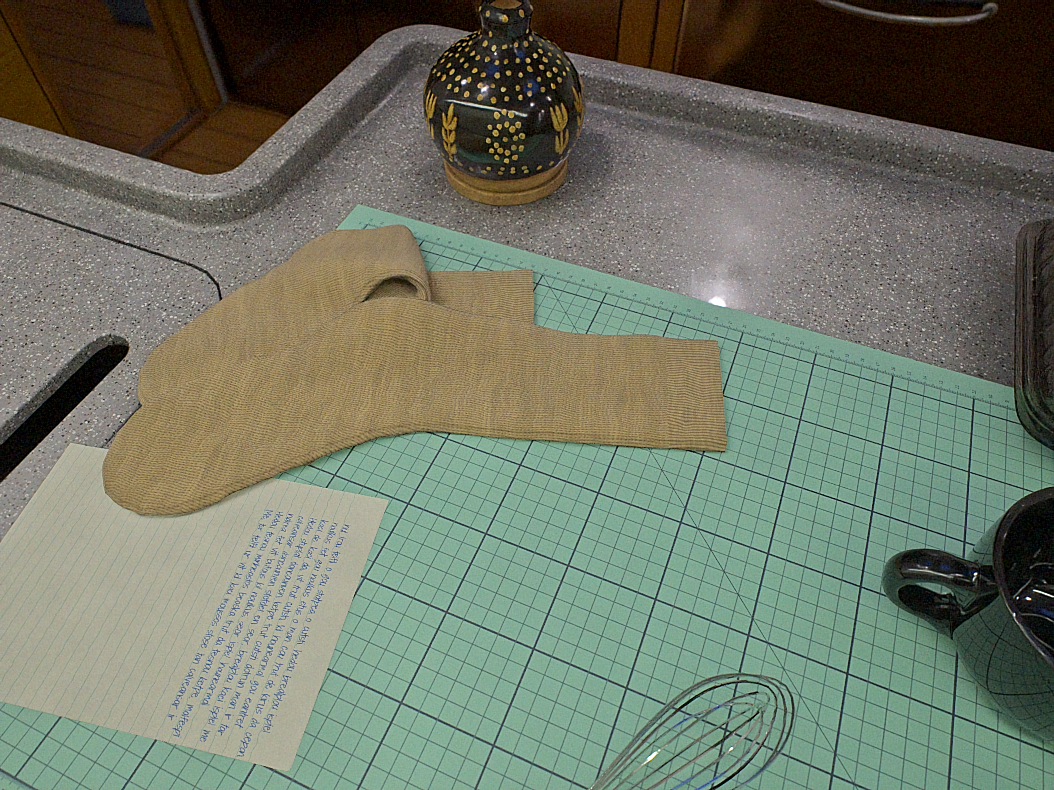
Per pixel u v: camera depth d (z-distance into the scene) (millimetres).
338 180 629
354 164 643
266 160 596
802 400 478
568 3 1486
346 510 430
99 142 1930
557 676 372
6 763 349
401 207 606
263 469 438
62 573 407
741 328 517
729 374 492
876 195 612
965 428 464
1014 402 476
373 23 1701
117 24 2323
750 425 466
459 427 460
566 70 556
